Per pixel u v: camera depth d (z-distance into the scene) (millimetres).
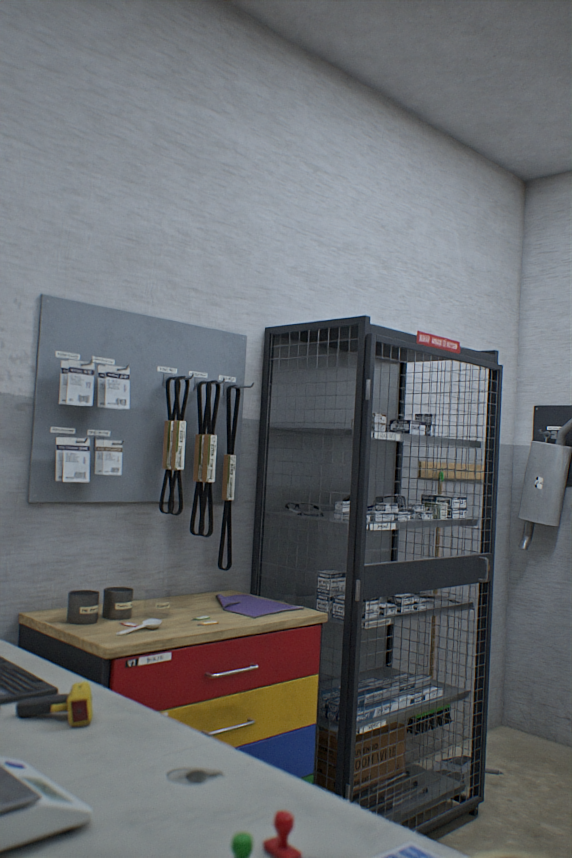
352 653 2658
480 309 4224
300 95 3203
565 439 4192
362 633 3512
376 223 3571
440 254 3944
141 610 2490
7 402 2327
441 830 3119
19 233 2346
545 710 4270
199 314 2842
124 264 2611
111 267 2576
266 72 3065
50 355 2409
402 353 3391
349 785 2630
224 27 2908
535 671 4326
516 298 4503
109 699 1774
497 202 4336
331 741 3172
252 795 1313
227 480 2857
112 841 1134
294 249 3190
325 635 3334
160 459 2710
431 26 3003
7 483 2330
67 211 2459
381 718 2769
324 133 3311
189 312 2809
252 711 2374
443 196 3956
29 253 2370
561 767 3855
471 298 4157
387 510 3027
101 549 2563
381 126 3587
